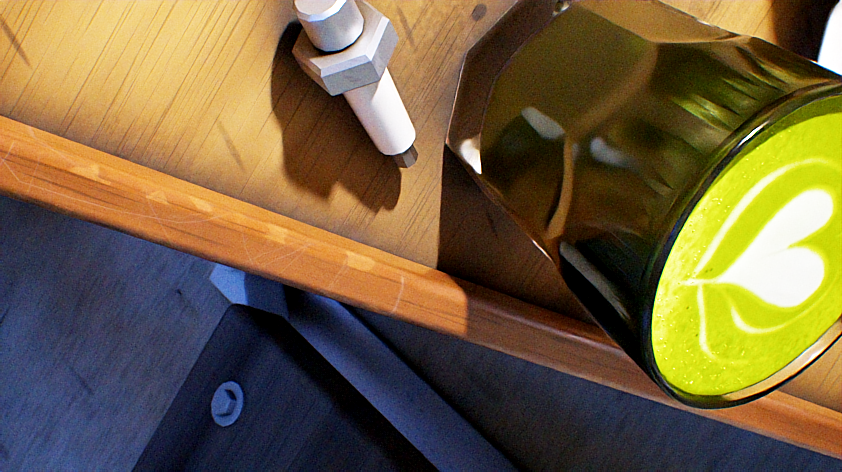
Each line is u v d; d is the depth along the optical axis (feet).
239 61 1.347
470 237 1.595
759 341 1.407
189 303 3.901
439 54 1.462
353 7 1.312
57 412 4.112
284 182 1.434
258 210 1.402
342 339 3.539
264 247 1.383
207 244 1.348
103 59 1.276
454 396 3.345
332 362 3.542
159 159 1.349
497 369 3.293
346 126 1.443
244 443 2.874
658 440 3.028
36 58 1.243
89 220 1.276
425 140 1.502
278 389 2.852
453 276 1.585
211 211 1.338
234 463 2.878
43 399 4.158
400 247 1.549
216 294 3.850
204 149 1.370
